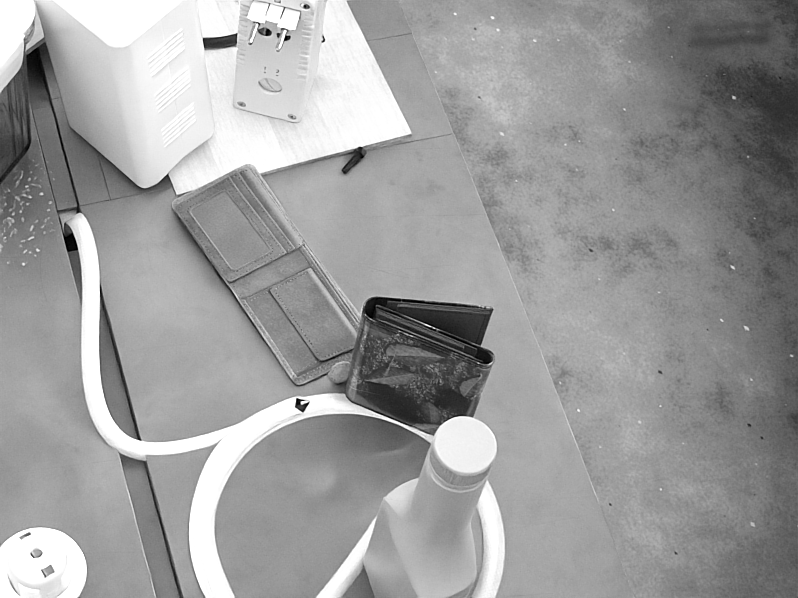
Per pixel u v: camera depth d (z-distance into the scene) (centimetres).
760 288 202.8
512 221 206.4
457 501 88.0
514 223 206.3
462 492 87.1
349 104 121.6
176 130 114.1
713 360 197.8
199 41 108.2
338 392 110.9
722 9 224.2
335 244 116.4
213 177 118.3
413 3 222.7
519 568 105.3
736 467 191.2
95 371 109.6
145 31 102.5
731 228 206.9
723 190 209.6
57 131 120.9
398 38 125.2
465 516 90.3
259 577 104.7
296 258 115.2
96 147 118.9
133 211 117.3
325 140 120.0
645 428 193.3
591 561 105.6
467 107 214.6
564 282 202.5
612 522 187.7
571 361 197.3
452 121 213.4
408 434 109.6
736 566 185.3
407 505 94.0
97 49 104.2
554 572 105.2
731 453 192.0
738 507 188.8
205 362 111.8
